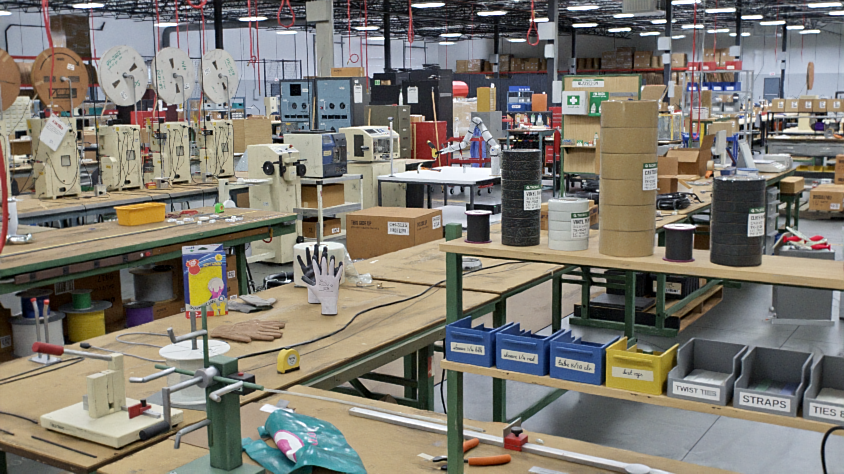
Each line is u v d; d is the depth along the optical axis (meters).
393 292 4.078
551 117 16.449
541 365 1.853
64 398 2.720
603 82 13.909
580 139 14.230
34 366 3.042
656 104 1.727
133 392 2.766
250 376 2.113
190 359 2.621
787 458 4.414
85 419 2.427
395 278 4.319
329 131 10.255
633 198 1.732
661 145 14.793
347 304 3.862
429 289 4.103
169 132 9.842
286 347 2.951
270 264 9.488
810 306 6.830
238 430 2.171
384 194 11.308
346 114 15.678
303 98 16.088
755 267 1.640
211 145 10.461
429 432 2.415
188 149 10.118
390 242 7.924
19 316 5.267
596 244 1.898
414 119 15.834
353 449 2.298
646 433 4.753
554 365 1.837
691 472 2.145
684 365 1.797
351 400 2.671
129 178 9.465
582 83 14.085
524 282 4.202
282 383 2.833
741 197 1.623
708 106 9.618
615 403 5.208
